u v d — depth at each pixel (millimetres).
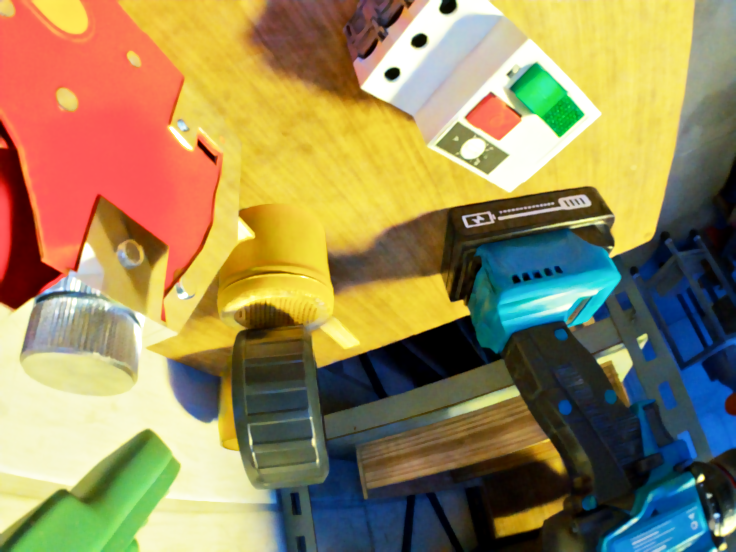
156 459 65
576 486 191
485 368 397
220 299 203
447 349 1004
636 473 170
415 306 352
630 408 201
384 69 117
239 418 168
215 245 133
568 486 1131
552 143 131
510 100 113
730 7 1026
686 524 140
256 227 213
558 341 217
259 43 147
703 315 2622
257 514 378
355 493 578
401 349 981
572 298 224
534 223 239
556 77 108
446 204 248
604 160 236
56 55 84
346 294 315
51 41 83
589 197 248
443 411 408
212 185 146
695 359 2073
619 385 375
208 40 141
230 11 133
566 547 154
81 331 76
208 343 345
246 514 364
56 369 77
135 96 115
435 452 433
